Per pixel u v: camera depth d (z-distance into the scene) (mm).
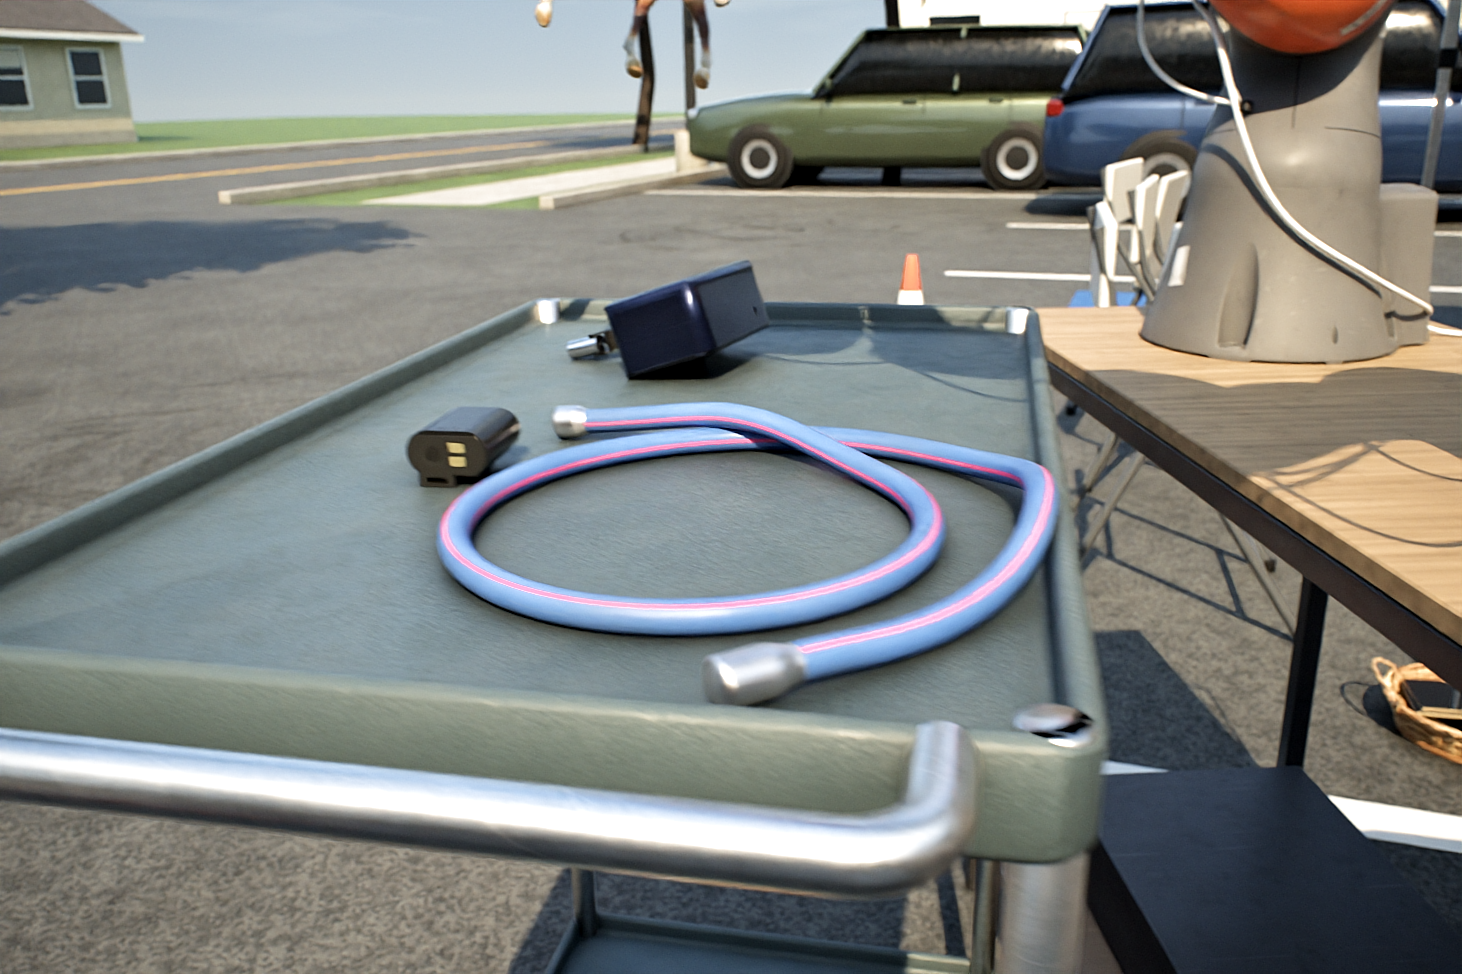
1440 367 1120
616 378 943
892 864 320
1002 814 378
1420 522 729
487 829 340
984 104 12722
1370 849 1335
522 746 407
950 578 548
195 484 676
